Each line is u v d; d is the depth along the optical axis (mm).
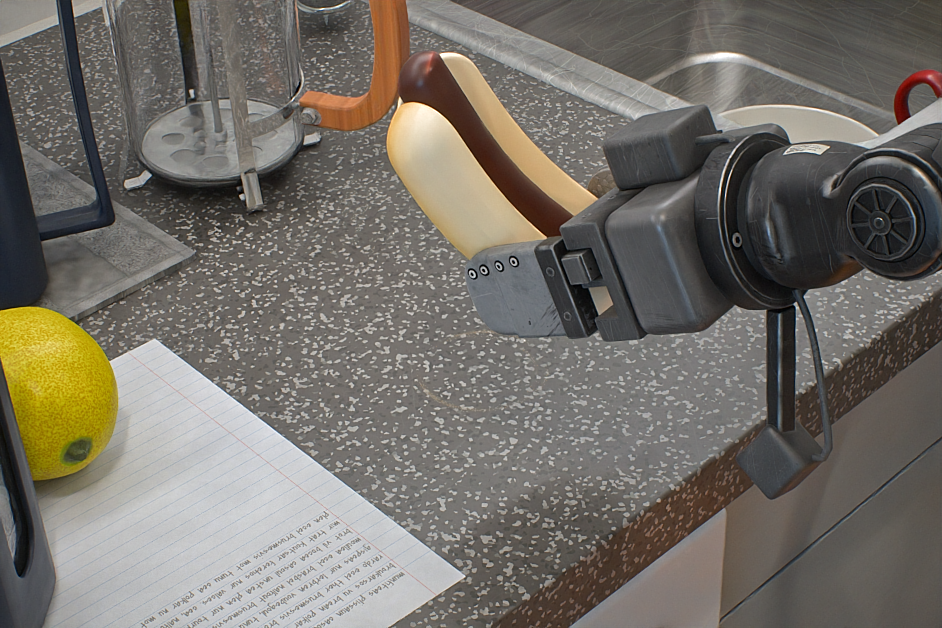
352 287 928
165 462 817
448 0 1197
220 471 811
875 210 625
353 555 763
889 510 1083
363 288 927
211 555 766
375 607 737
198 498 796
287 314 910
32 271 899
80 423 773
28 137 1068
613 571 783
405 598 741
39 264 903
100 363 793
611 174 790
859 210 631
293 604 740
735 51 1479
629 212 680
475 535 771
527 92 1093
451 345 884
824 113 1253
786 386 709
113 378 801
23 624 697
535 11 1327
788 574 1016
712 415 832
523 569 753
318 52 1146
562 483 797
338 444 824
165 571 759
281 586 749
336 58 1138
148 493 800
